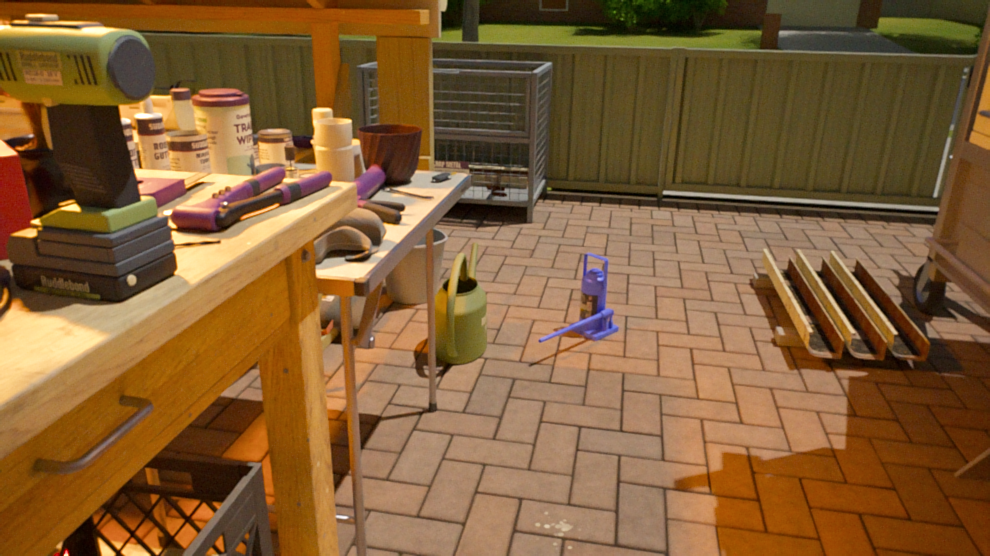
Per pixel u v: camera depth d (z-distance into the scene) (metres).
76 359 0.518
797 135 4.119
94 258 0.600
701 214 4.082
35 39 0.552
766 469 1.844
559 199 4.344
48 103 0.572
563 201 4.308
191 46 4.608
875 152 4.070
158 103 1.794
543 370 2.319
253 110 4.694
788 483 1.789
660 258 3.362
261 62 4.575
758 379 2.287
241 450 1.882
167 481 1.765
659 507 1.696
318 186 0.965
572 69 4.221
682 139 4.223
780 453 1.911
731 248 3.520
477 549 1.556
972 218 1.653
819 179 4.180
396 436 1.956
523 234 3.682
